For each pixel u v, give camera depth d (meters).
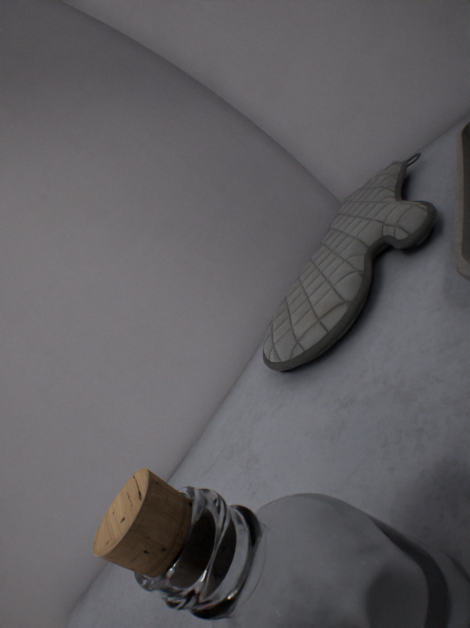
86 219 0.310
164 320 0.321
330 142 0.397
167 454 0.289
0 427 0.229
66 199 0.305
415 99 0.268
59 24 0.350
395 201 0.230
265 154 0.437
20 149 0.291
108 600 0.170
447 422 0.091
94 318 0.292
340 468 0.122
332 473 0.124
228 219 0.381
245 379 0.313
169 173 0.364
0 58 0.296
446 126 0.268
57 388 0.262
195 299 0.340
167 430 0.295
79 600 0.202
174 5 0.314
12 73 0.301
